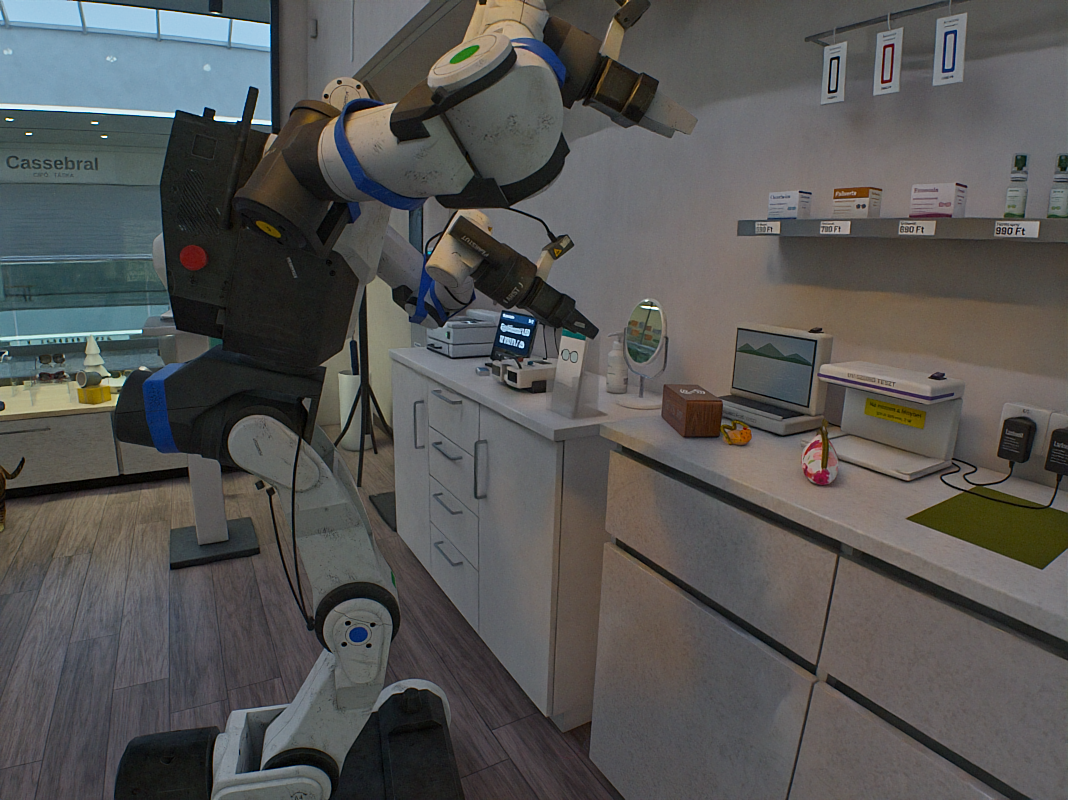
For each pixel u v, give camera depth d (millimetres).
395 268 1140
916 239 1036
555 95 523
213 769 988
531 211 2187
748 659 905
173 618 1931
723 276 1442
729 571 927
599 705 1284
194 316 793
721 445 1047
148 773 947
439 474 1966
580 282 1963
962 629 623
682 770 1059
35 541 2363
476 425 1674
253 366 858
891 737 702
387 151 527
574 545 1400
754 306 1371
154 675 1650
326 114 645
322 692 1011
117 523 2587
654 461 1130
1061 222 735
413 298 1163
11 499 2750
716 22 1369
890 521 742
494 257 916
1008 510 776
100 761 1325
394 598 1009
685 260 1547
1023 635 576
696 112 1459
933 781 655
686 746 1045
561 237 989
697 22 1420
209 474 2343
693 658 1013
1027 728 563
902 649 687
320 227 699
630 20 682
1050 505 787
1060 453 809
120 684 1597
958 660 628
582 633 1476
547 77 510
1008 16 851
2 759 1281
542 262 990
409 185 543
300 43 3649
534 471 1412
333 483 912
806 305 1252
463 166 532
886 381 917
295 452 876
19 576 2090
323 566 963
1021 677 569
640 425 1160
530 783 1370
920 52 983
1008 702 581
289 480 882
